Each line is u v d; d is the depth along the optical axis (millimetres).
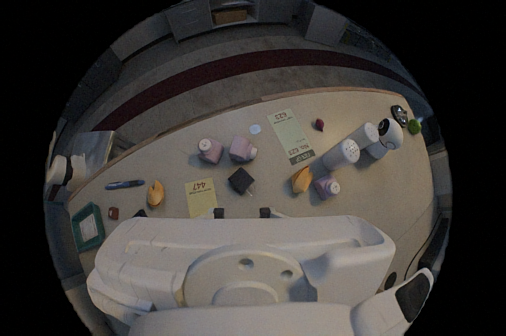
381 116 364
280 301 78
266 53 1330
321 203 352
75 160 405
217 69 1315
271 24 1357
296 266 72
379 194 355
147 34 1011
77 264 570
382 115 365
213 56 1323
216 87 1306
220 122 357
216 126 356
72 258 535
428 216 355
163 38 1301
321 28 1029
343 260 64
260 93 1307
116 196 348
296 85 1315
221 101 1300
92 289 59
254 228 116
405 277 339
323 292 68
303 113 360
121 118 1290
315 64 1332
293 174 354
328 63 1338
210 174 352
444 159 215
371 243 87
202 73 1312
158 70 1315
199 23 1055
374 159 358
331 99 363
